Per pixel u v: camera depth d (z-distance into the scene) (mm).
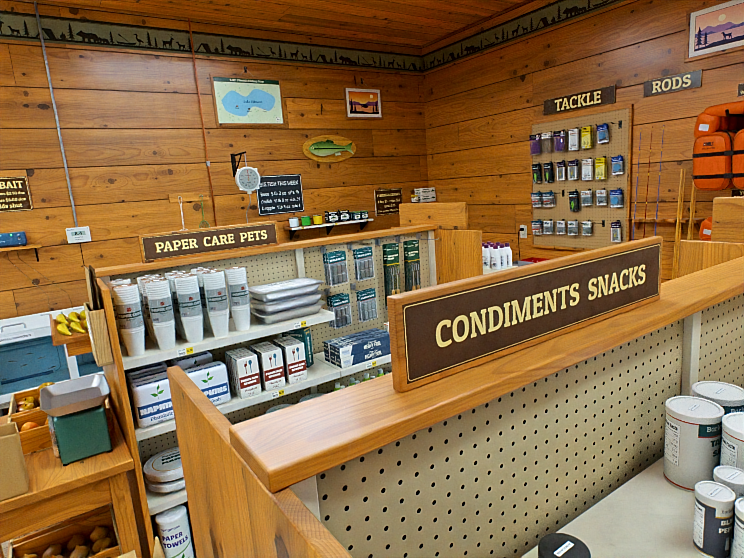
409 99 5282
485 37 4561
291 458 472
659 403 955
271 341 2430
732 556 684
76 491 1700
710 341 1054
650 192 3570
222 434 584
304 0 3782
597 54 3723
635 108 3559
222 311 1967
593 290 802
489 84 4614
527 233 4536
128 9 3704
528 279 707
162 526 1889
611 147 3732
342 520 555
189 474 813
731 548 713
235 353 2109
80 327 1977
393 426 529
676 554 710
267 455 481
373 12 4155
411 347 597
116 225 3851
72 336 1930
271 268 2386
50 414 1671
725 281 1036
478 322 658
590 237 3998
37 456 1824
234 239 2278
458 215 2730
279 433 523
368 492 572
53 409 1656
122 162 3824
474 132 4865
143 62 3827
